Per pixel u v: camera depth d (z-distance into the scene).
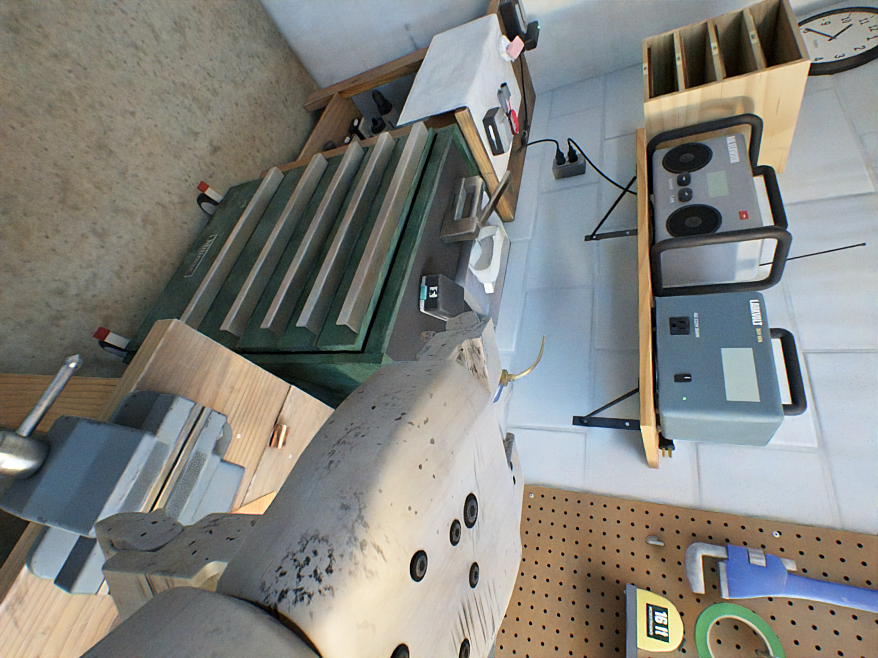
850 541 0.667
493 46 1.280
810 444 0.769
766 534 0.714
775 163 1.061
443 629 0.090
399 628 0.079
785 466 0.766
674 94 0.972
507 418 1.047
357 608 0.074
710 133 1.030
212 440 0.368
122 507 0.306
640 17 1.442
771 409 0.623
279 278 0.928
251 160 1.604
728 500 0.776
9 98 1.010
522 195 1.455
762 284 0.859
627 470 0.873
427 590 0.087
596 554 0.802
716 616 0.644
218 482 0.425
